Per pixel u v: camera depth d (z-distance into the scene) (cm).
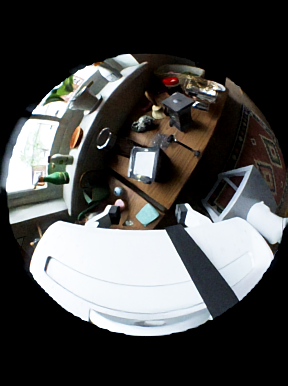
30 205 22.2
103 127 36.3
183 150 32.4
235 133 62.5
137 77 21.4
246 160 63.1
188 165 32.5
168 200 37.7
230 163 75.4
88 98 17.8
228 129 66.4
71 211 44.3
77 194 47.3
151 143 37.3
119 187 45.2
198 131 28.2
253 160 56.8
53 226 5.2
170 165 35.5
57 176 31.1
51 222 34.5
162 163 32.6
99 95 22.0
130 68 14.5
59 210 38.8
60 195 45.7
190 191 102.1
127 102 34.0
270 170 39.9
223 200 85.2
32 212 21.6
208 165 88.8
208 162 88.3
